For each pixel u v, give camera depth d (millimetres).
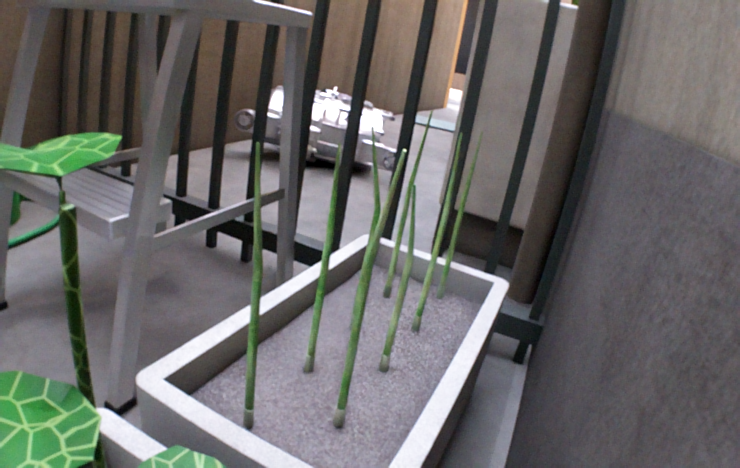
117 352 532
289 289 549
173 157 1670
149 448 299
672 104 286
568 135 815
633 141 396
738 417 98
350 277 683
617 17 614
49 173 146
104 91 1078
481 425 653
